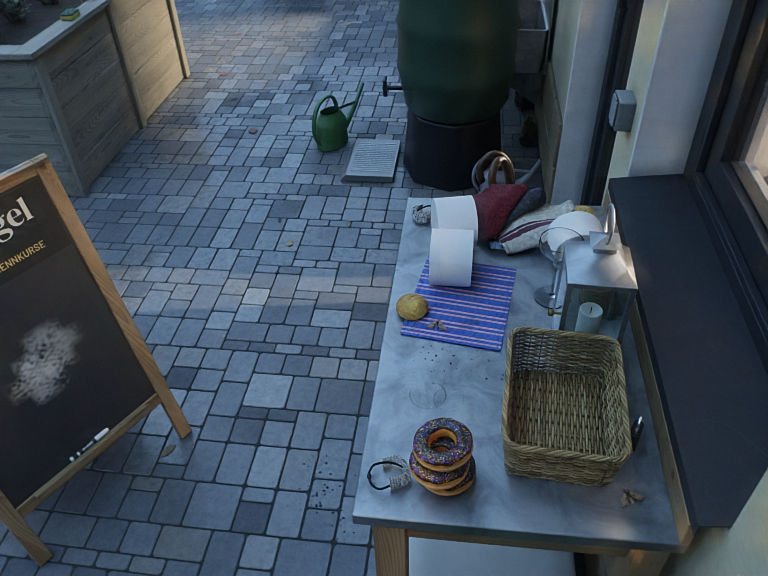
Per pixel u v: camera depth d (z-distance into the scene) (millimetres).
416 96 3117
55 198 1761
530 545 1192
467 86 2975
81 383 1911
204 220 3234
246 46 5029
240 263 2963
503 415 1138
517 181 3257
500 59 2963
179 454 2184
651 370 1274
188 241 3106
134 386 2054
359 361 2485
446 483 1097
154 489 2083
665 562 1229
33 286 1758
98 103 3545
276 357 2513
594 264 1239
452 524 1102
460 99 3029
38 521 2004
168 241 3109
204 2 5927
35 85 3043
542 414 1264
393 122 3975
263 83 4481
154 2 4094
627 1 2470
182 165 3657
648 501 1122
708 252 1436
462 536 1199
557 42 3249
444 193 3357
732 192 1409
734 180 1427
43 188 1739
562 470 1120
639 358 1363
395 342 1433
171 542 1943
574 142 2970
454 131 3184
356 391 2373
